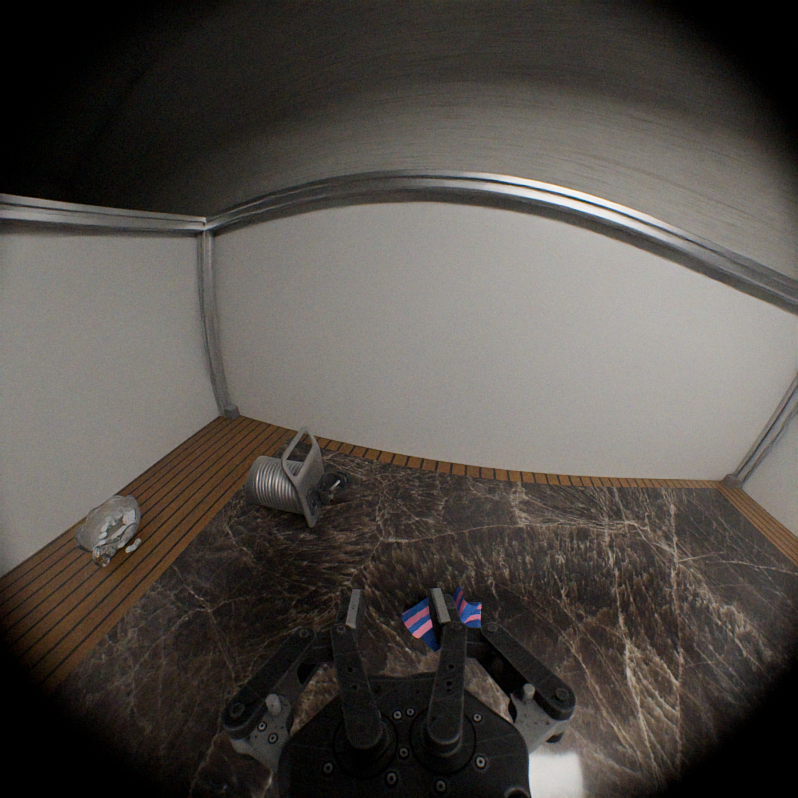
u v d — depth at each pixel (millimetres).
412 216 425
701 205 295
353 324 542
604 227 335
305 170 544
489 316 475
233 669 160
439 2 235
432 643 231
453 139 434
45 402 201
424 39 297
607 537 372
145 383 431
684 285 316
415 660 214
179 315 507
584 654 186
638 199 360
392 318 519
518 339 478
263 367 645
